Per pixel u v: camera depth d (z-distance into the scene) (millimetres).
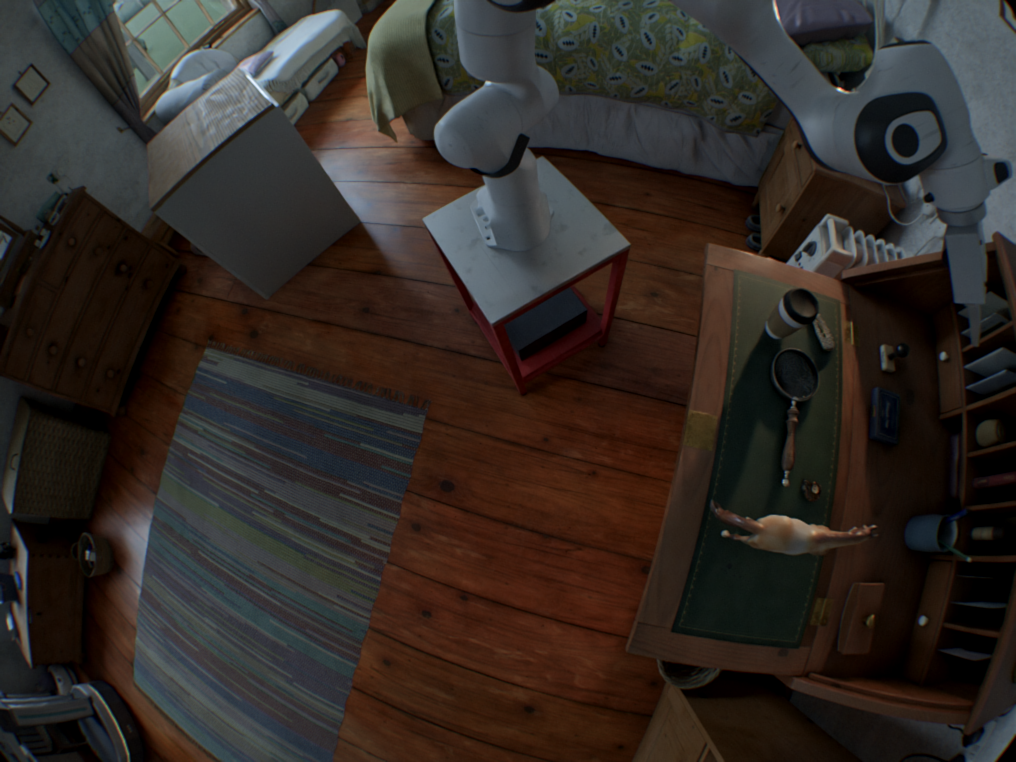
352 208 1887
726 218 1546
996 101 304
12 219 1015
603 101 1440
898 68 179
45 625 1063
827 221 831
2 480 1099
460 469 1395
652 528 1231
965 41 314
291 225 1582
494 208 795
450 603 1250
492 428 1423
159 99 1615
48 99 927
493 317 845
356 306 1682
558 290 871
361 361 1592
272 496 1464
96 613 1403
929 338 552
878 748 382
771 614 480
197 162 1079
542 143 1776
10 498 1039
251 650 1263
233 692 1204
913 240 794
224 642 1285
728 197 1579
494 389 1468
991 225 454
